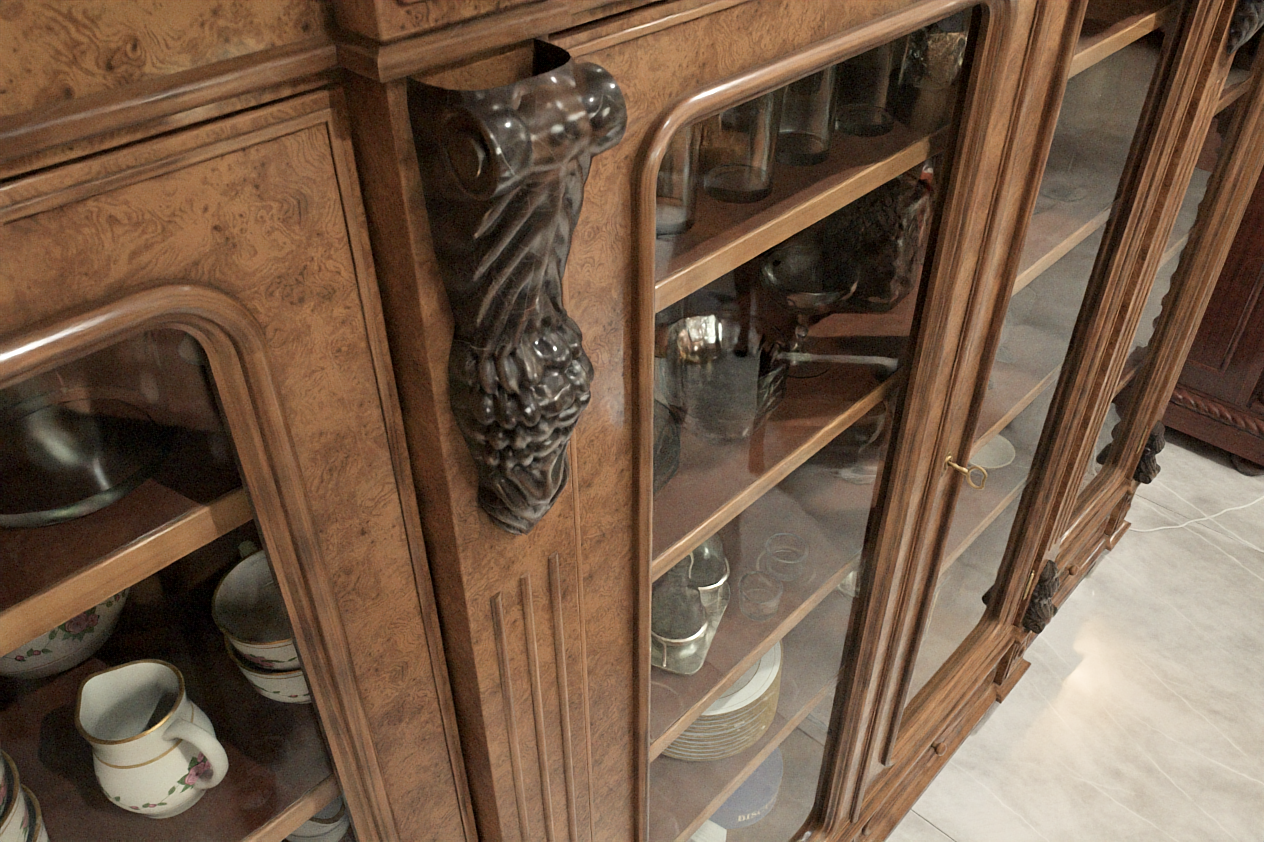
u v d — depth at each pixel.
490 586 0.579
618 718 0.805
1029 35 0.833
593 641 0.721
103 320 0.365
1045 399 1.649
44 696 0.716
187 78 0.356
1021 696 2.134
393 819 0.641
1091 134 1.408
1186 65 1.185
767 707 1.223
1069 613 2.317
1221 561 2.448
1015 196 0.964
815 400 1.014
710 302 1.167
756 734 1.229
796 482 1.307
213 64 0.364
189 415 0.559
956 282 0.919
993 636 1.772
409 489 0.536
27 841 0.611
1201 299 1.923
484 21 0.408
